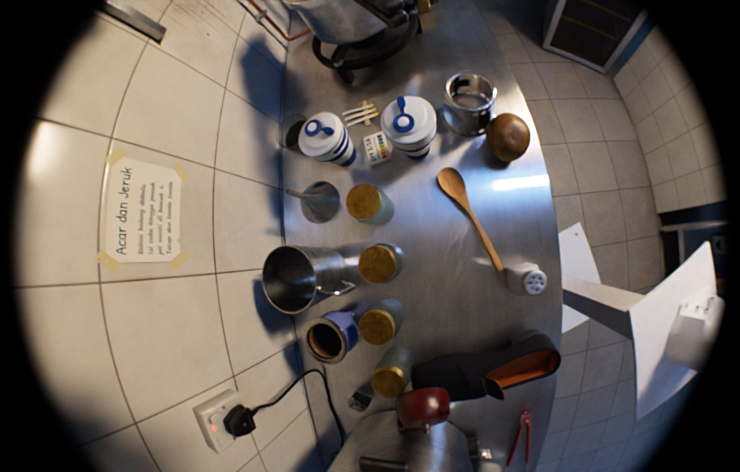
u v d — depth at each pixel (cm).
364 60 42.0
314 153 38.5
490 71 39.4
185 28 26.0
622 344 77.2
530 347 30.7
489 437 36.4
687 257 50.1
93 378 12.8
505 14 102.7
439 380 36.6
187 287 30.0
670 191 58.5
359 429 39.7
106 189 18.5
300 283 48.5
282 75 58.9
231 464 26.3
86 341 13.5
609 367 78.8
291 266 46.6
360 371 47.2
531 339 32.7
